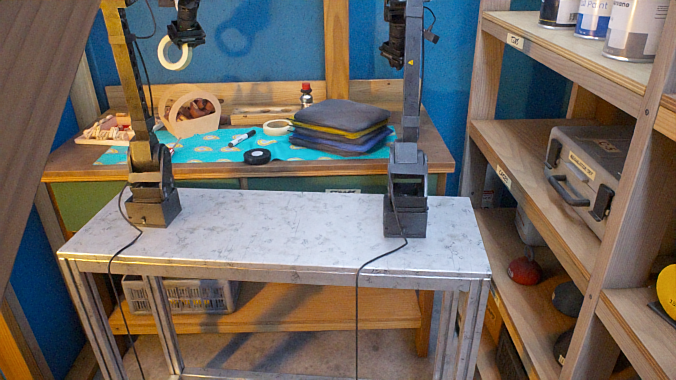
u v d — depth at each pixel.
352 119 1.440
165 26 1.780
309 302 1.819
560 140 1.146
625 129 1.173
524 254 1.436
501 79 1.909
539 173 1.267
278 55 1.843
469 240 1.046
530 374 1.170
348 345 1.904
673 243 0.907
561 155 1.140
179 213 1.169
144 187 1.077
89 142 1.552
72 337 1.785
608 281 0.837
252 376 1.604
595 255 0.933
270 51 1.835
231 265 0.994
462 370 1.080
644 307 0.796
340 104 1.575
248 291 1.881
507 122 1.627
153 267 1.020
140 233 1.067
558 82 1.919
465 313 1.007
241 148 1.494
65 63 0.121
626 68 0.799
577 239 0.984
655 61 0.680
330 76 1.746
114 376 1.211
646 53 0.826
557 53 0.996
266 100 1.906
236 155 1.450
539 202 1.127
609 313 0.819
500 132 1.543
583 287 0.908
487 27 1.443
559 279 1.438
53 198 1.466
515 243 1.614
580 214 1.058
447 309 1.360
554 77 1.909
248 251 1.021
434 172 1.403
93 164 1.406
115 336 1.806
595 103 1.636
